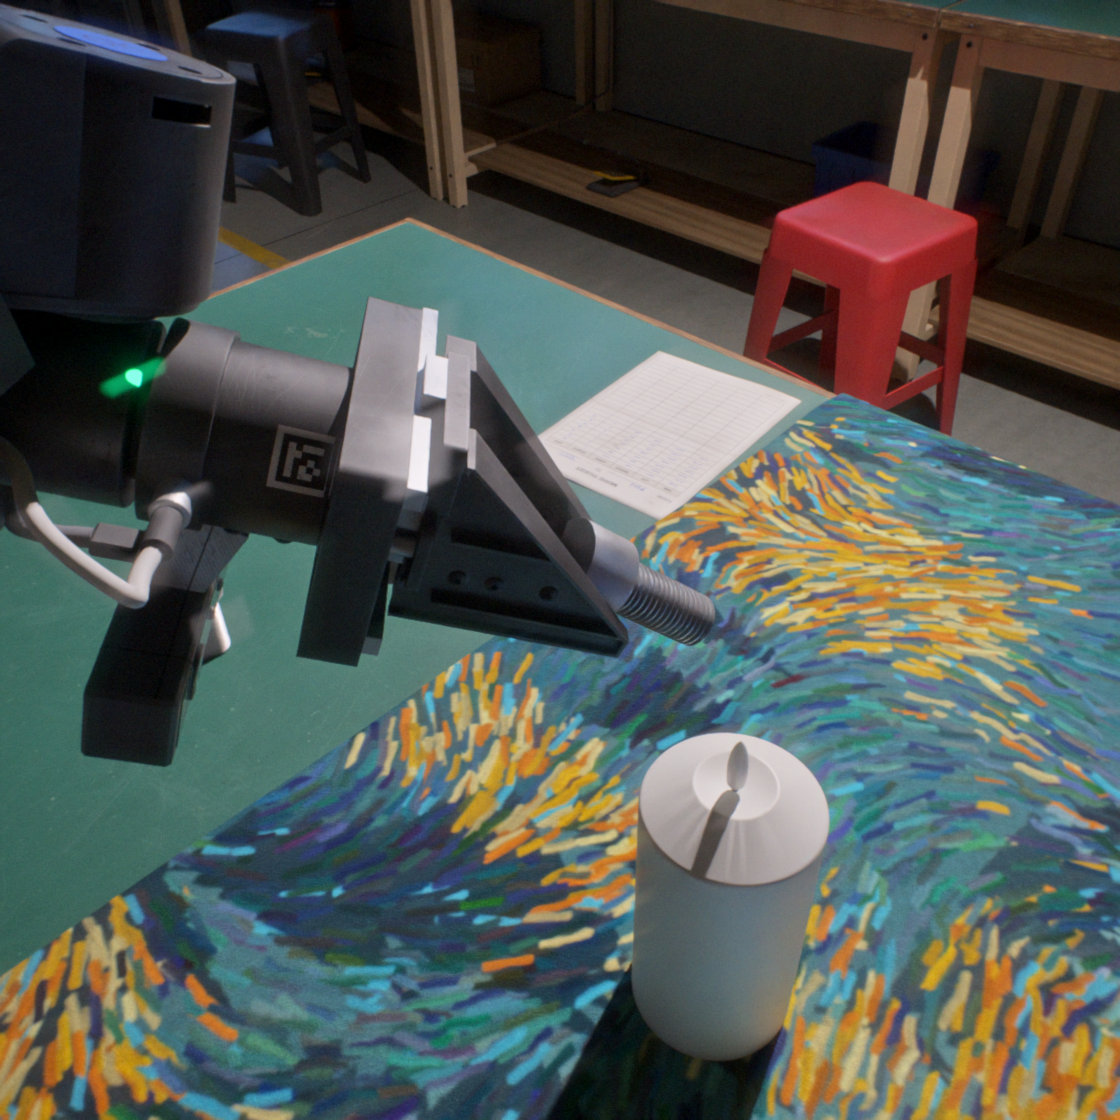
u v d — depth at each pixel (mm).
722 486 817
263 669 684
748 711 640
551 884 553
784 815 406
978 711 634
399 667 682
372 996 509
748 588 724
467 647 694
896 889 547
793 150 3084
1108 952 519
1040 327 2281
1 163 244
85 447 289
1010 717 631
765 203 2836
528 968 517
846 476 819
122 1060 490
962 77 1959
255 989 514
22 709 663
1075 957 517
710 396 922
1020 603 708
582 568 349
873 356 1882
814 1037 490
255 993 512
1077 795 587
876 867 556
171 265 277
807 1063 481
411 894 551
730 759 403
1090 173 2547
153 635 324
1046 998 502
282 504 305
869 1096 470
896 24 2003
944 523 769
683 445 867
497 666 675
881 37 2035
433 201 3228
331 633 308
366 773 612
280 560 767
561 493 363
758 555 753
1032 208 2681
